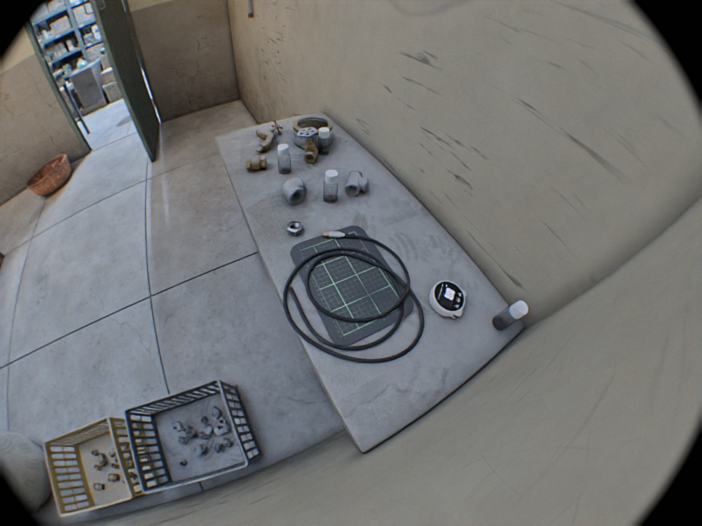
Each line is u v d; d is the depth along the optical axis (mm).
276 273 499
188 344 981
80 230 1266
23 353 777
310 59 821
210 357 964
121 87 1119
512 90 313
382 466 242
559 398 133
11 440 418
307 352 422
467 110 410
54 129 1389
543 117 291
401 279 500
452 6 308
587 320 214
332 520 157
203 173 1604
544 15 200
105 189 1495
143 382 861
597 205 268
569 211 315
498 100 345
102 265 1142
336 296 479
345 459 367
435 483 141
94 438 676
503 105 342
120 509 548
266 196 618
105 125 2143
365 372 408
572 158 278
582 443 77
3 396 617
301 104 1065
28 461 431
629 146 193
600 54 169
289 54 950
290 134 795
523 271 440
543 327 355
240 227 1352
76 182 1547
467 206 517
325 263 517
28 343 814
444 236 588
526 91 293
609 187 241
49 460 454
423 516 108
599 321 183
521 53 265
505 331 461
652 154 168
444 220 601
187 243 1269
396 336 446
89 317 970
